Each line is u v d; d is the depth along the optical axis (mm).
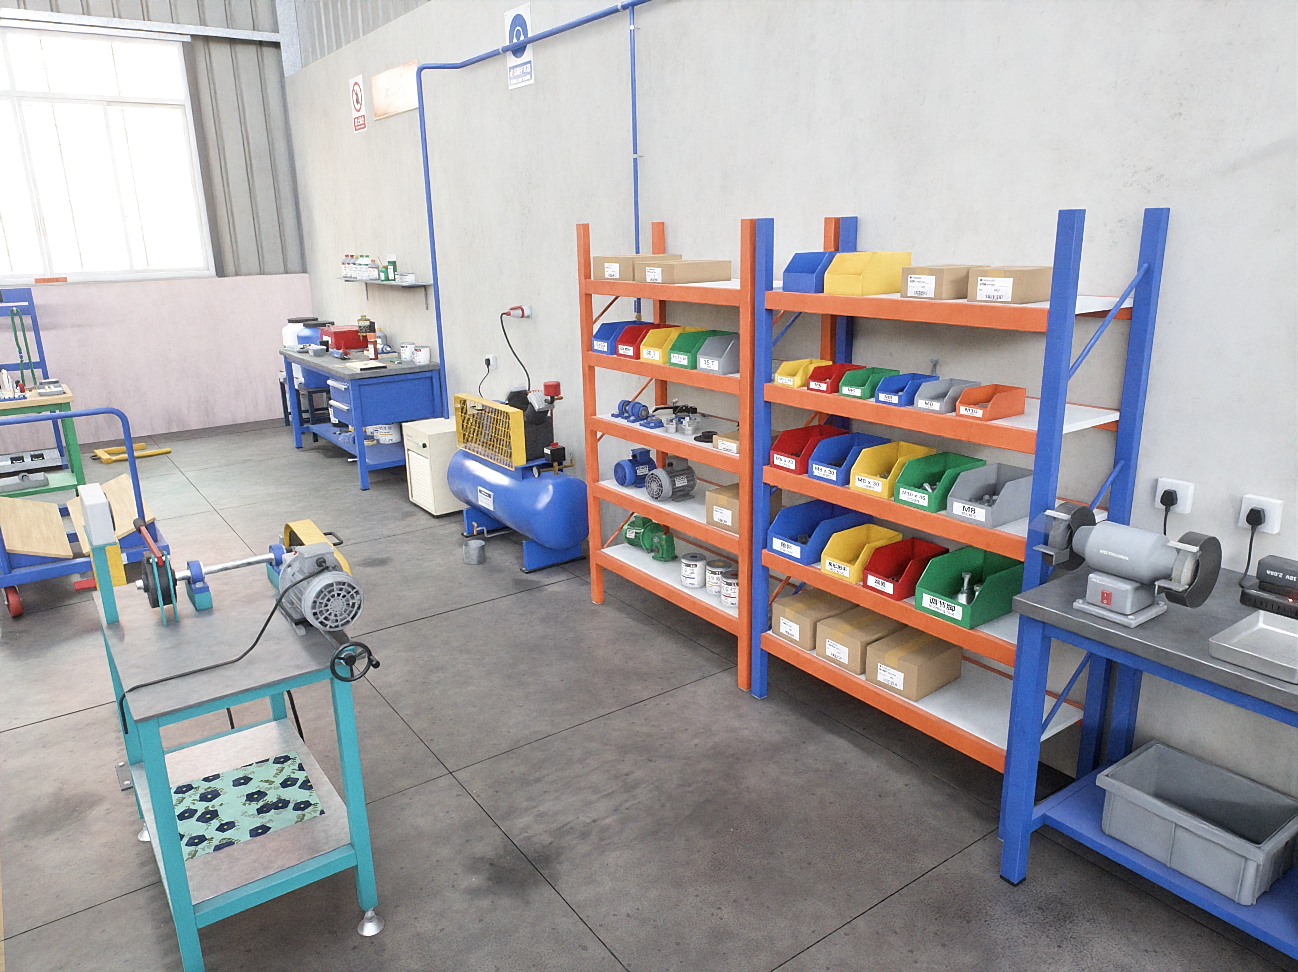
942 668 3024
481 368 6193
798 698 3560
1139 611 2192
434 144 6178
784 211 3637
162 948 2383
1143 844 2377
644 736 3320
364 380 6400
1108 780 2411
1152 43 2432
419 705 3574
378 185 7142
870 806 2893
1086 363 2734
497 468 5106
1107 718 2881
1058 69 2648
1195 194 2411
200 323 8628
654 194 4303
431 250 5854
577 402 5226
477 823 2855
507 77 5227
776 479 3253
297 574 2237
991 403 2528
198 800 2566
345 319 8391
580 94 4658
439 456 5785
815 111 3417
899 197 3177
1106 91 2550
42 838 2832
